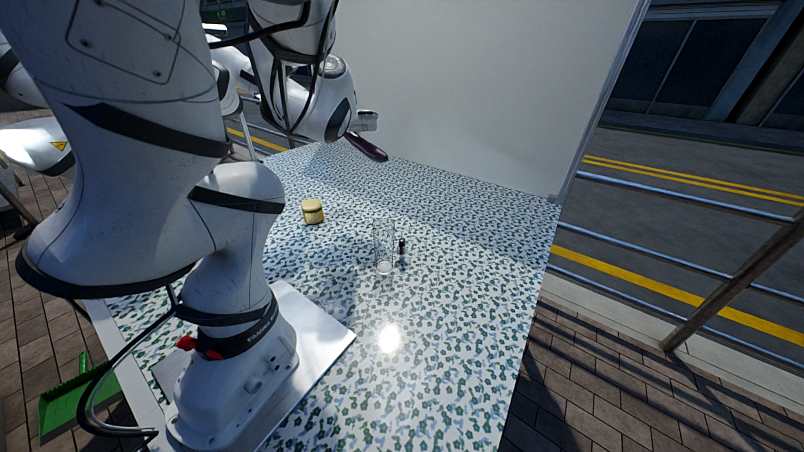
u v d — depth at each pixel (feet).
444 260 2.496
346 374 1.600
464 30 3.300
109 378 3.761
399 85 4.183
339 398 1.489
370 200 3.459
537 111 3.226
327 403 1.466
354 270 2.355
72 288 0.769
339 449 1.299
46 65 0.512
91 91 0.550
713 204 3.232
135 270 0.861
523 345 1.786
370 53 4.233
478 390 1.541
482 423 1.404
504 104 3.409
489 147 3.776
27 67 0.530
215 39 2.122
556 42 2.835
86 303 2.001
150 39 0.545
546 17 2.793
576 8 2.631
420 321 1.926
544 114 3.197
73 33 0.483
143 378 1.562
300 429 1.363
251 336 1.344
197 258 1.047
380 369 1.629
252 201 1.119
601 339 4.472
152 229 0.817
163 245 0.878
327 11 1.069
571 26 2.710
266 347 1.432
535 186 3.640
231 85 2.219
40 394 3.578
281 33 1.060
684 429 3.414
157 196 0.770
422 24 3.564
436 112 4.016
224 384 1.283
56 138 1.761
